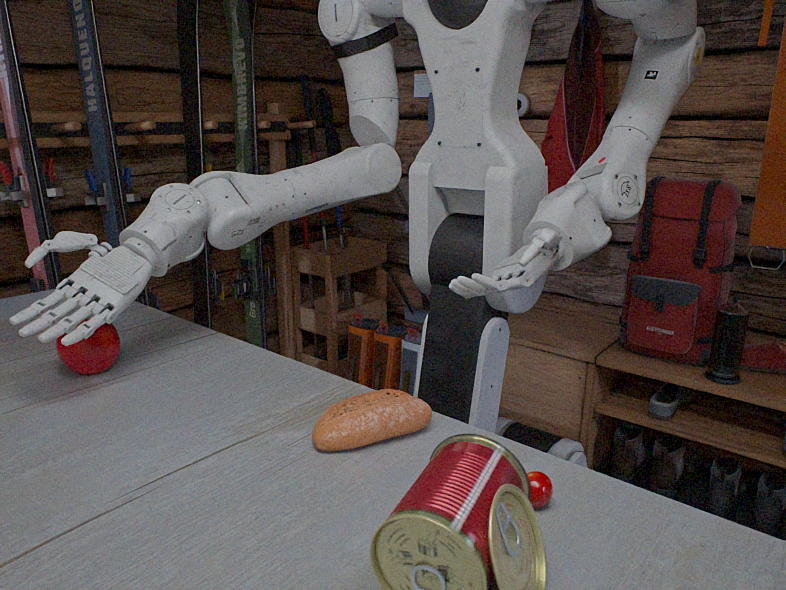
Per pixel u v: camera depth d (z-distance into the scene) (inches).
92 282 30.78
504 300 38.91
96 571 18.97
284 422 28.26
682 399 76.80
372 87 41.86
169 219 32.93
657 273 70.71
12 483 23.52
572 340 79.97
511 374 83.56
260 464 24.83
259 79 98.52
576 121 77.25
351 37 40.60
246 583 18.49
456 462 18.71
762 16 69.69
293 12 97.07
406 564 17.08
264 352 36.69
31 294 48.65
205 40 86.29
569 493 22.94
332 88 106.83
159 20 80.78
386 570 17.41
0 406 29.79
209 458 25.27
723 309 65.71
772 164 65.38
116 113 74.15
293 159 101.39
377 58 41.42
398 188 98.58
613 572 18.95
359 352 96.84
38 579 18.64
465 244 39.84
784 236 66.05
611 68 81.53
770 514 67.82
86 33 67.64
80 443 26.42
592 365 75.67
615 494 22.88
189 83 78.84
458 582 16.45
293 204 38.47
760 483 68.78
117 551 19.84
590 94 78.19
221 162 92.03
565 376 78.43
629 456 76.79
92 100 69.57
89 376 33.26
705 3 72.85
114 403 30.12
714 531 20.84
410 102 102.54
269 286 89.54
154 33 80.57
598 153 37.35
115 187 71.02
